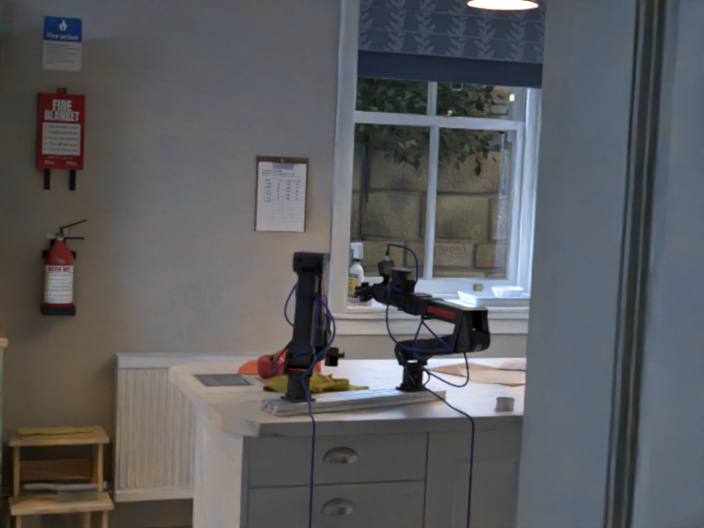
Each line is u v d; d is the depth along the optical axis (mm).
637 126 1150
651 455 1129
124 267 5045
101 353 5049
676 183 1098
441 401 3508
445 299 5812
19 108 4850
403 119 5685
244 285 5219
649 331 1152
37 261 4929
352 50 5262
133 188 5026
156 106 5024
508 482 3422
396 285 3507
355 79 5277
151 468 5033
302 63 5208
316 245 5306
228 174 5150
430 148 5764
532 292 1441
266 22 5140
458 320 3288
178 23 5021
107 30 4931
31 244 4915
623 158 1168
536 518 1396
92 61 4924
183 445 5071
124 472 5001
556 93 1392
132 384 4968
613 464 1180
